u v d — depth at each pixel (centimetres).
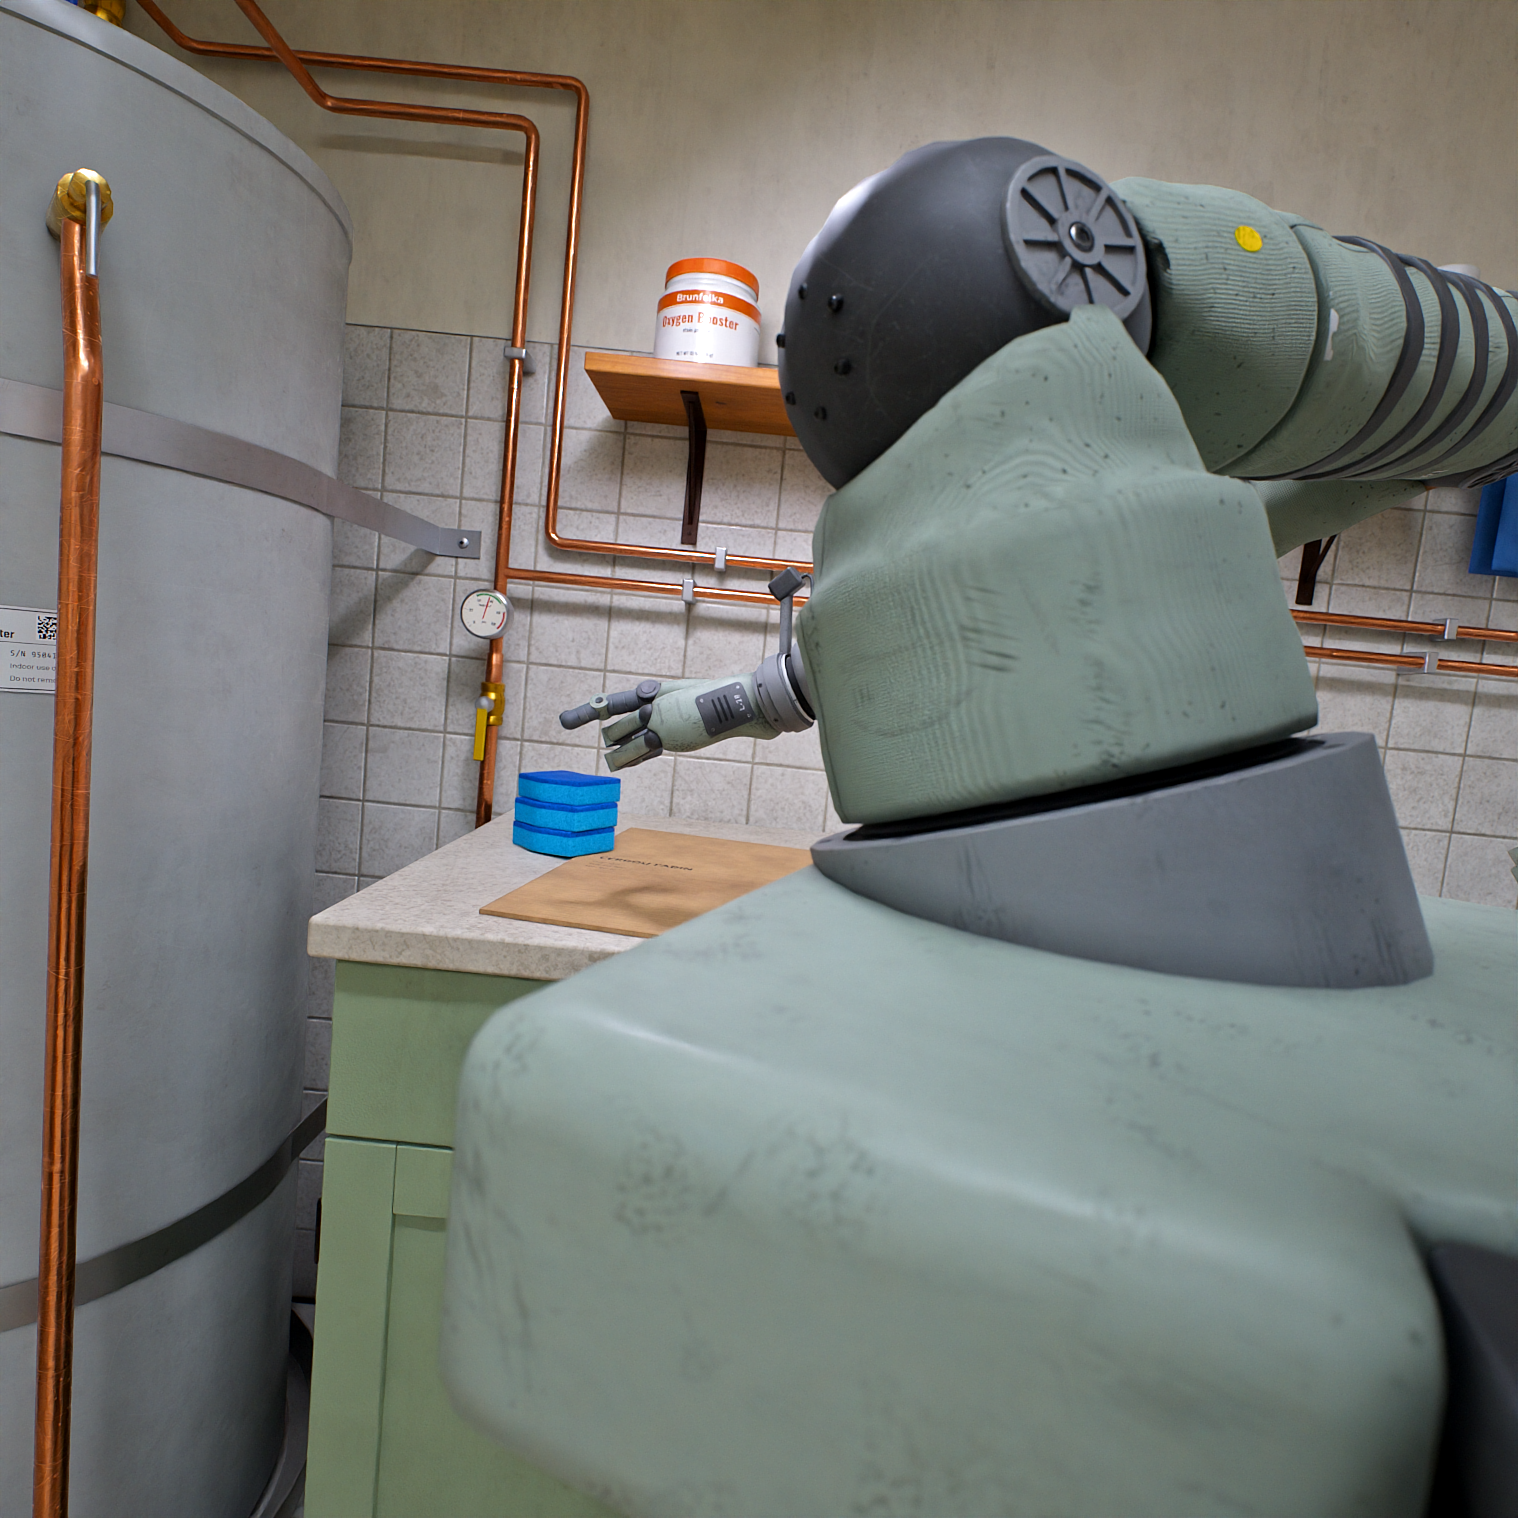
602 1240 13.4
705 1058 13.9
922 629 23.6
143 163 68.2
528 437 121.6
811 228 118.7
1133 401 23.9
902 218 24.8
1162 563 22.1
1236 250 28.3
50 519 66.9
